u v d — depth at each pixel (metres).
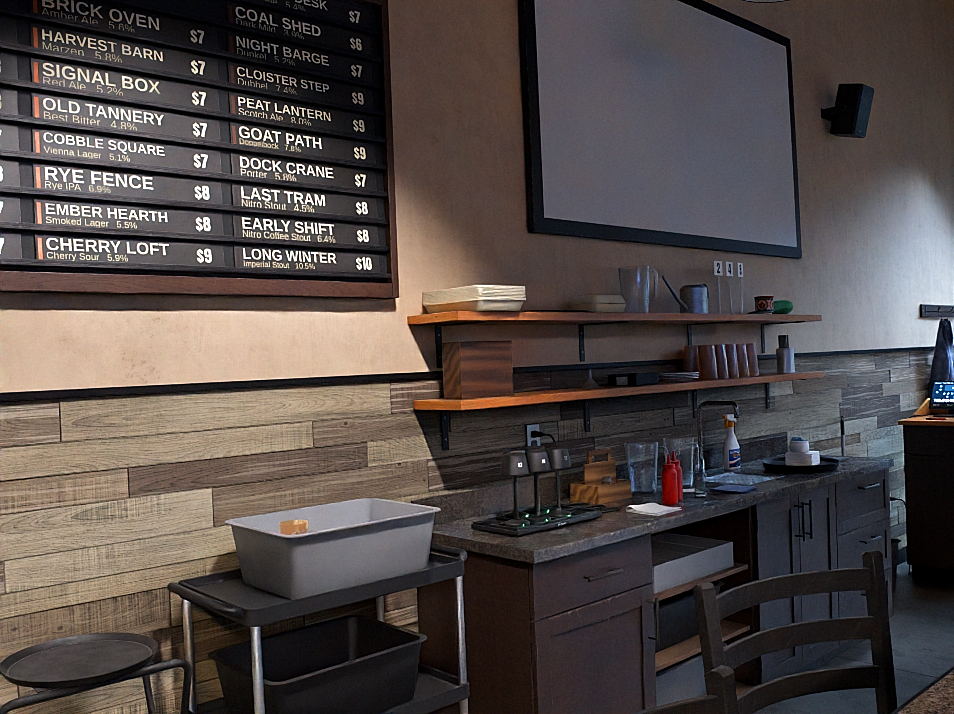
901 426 5.917
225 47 2.670
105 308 2.435
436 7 3.275
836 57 5.474
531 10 3.559
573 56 3.721
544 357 3.606
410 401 3.124
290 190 2.802
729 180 4.503
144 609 2.471
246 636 2.676
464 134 3.350
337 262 2.909
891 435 5.806
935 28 6.653
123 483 2.444
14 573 2.244
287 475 2.790
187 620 2.453
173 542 2.534
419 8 3.220
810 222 5.159
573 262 3.742
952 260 6.694
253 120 2.702
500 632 2.795
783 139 4.894
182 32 2.567
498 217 3.456
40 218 2.289
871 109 5.794
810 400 5.070
